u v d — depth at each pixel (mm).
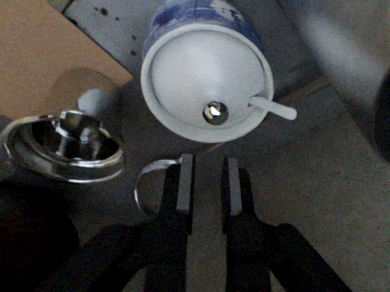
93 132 242
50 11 182
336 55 81
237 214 111
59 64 212
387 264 279
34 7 178
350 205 331
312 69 280
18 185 305
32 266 252
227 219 113
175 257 86
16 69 206
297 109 320
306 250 104
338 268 301
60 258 281
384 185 323
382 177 330
